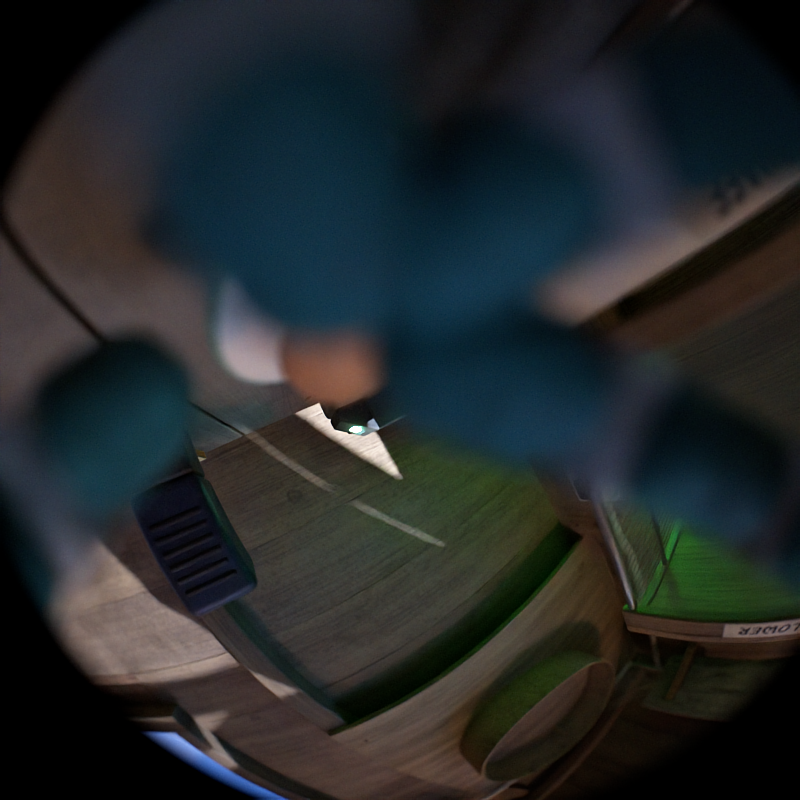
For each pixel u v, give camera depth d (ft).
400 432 1.456
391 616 1.052
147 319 0.196
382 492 1.301
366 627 0.978
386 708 0.660
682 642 0.918
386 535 1.225
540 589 1.253
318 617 0.913
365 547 1.160
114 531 0.580
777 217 0.222
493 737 0.535
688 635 0.192
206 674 0.465
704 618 0.177
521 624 1.110
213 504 0.378
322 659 0.804
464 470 1.532
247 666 0.549
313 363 0.207
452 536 1.358
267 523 1.010
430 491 1.406
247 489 1.027
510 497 1.594
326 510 1.155
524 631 1.097
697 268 0.449
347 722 0.555
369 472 1.312
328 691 0.707
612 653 1.225
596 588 1.402
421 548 1.267
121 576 0.495
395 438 1.432
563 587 1.305
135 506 0.260
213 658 0.548
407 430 1.476
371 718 0.590
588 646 1.186
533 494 1.673
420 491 1.384
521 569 1.439
